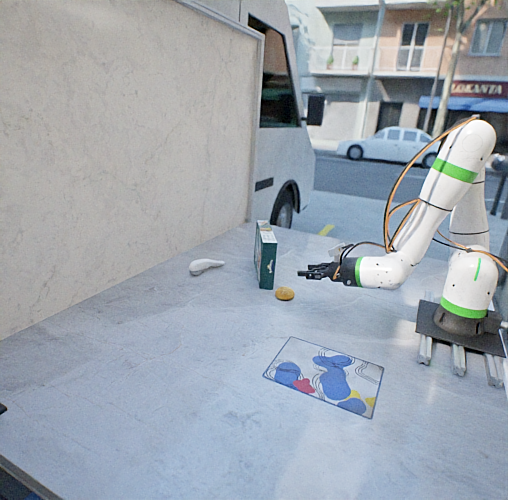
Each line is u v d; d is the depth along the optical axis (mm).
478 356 1098
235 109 1883
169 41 1356
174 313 1210
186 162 1606
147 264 1515
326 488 674
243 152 2060
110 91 1169
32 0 905
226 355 1021
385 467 723
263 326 1173
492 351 1065
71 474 667
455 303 1126
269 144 3081
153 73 1318
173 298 1305
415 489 684
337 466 718
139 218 1413
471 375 1011
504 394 947
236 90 1853
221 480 675
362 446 766
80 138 1107
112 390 868
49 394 843
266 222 1597
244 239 1963
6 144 922
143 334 1088
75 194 1133
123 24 1159
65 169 1084
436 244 4641
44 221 1059
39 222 1046
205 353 1023
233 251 1783
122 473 675
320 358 1035
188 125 1563
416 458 747
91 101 1114
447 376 1000
